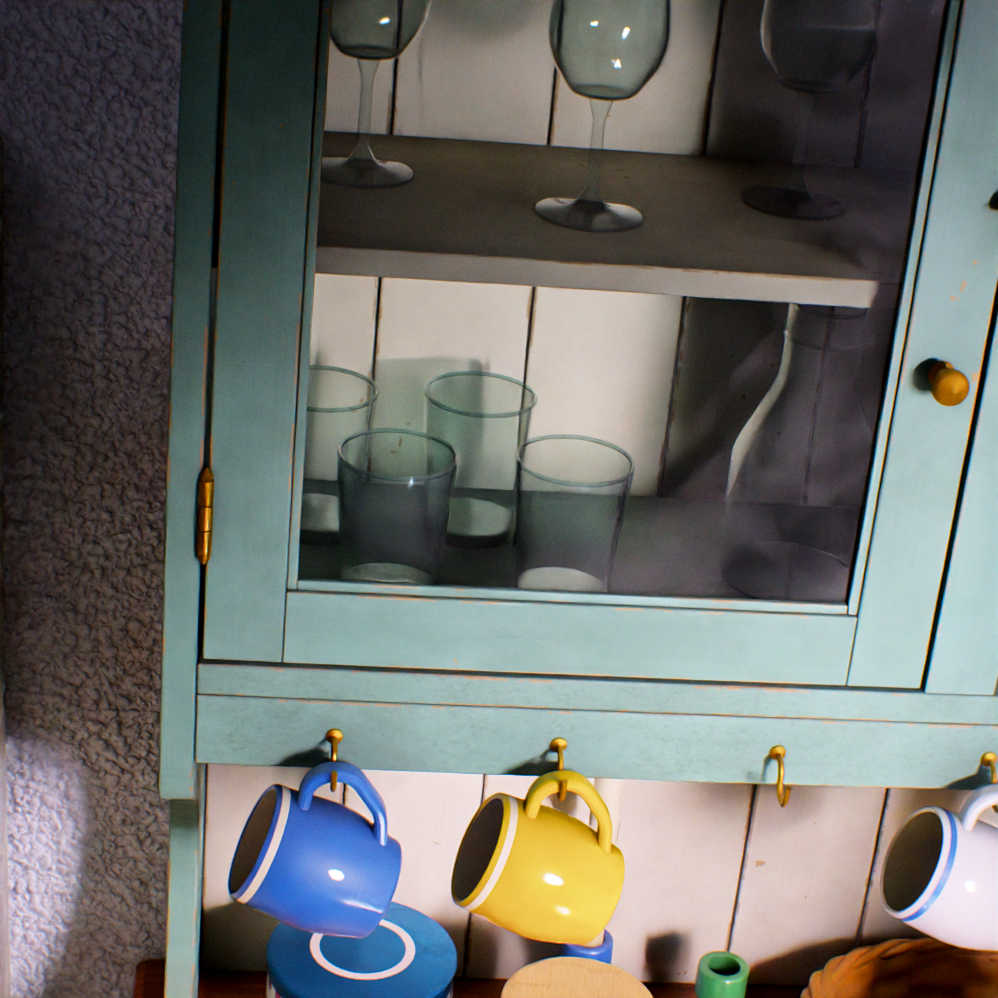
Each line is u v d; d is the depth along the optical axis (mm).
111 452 1515
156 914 1680
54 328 1475
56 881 1662
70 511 1532
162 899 1675
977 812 1310
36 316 1470
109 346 1484
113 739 1611
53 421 1503
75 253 1454
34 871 1656
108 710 1600
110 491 1528
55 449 1512
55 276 1459
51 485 1523
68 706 1596
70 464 1517
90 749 1614
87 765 1620
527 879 1271
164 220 1449
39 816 1635
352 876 1266
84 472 1521
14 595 1556
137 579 1559
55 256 1453
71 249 1452
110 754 1617
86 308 1471
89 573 1553
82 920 1678
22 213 1439
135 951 1694
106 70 1403
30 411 1499
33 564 1547
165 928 1686
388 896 1278
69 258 1455
